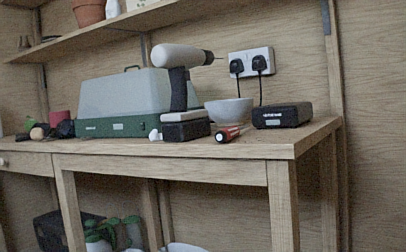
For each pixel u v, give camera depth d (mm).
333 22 906
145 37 1304
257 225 1172
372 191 938
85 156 919
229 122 943
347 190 957
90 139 987
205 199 1286
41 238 1561
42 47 1344
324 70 973
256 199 1161
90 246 1211
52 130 1093
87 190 1717
